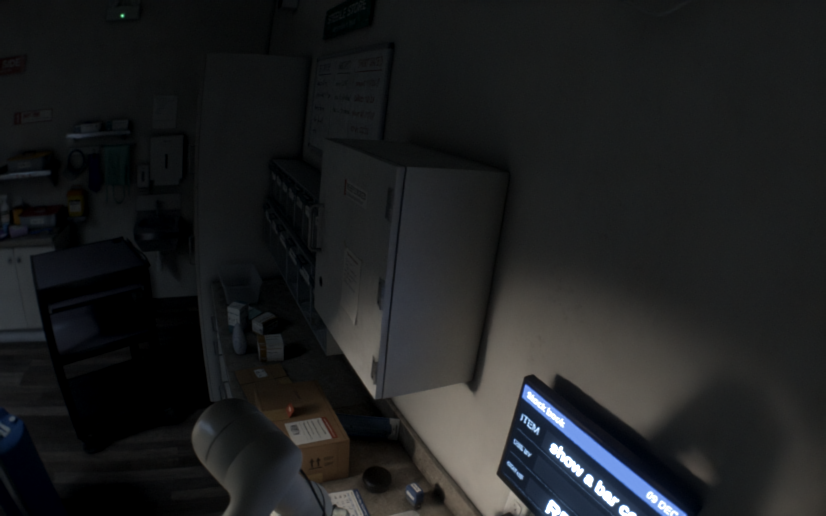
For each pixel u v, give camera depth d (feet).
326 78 6.317
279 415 3.949
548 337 2.729
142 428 7.411
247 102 6.926
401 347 3.009
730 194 1.652
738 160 1.598
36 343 8.705
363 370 3.207
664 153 1.944
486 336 3.292
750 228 1.575
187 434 7.662
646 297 2.092
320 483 3.837
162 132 10.633
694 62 1.716
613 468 1.972
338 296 3.593
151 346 7.068
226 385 6.796
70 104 8.895
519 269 2.946
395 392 3.119
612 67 2.152
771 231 1.485
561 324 2.628
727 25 1.517
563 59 2.454
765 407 1.486
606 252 2.312
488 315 3.261
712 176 1.725
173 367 9.613
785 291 1.432
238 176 7.286
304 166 6.987
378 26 4.726
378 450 4.421
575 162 2.464
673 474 1.890
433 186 2.719
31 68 7.817
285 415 3.967
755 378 1.545
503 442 3.144
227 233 7.511
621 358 2.234
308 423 3.930
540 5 2.555
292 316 6.923
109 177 10.050
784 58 1.308
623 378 2.219
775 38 1.321
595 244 2.377
